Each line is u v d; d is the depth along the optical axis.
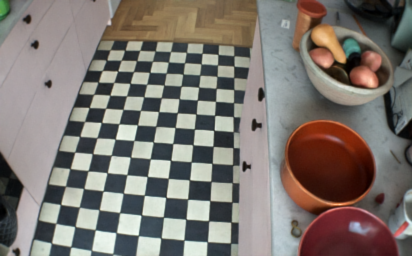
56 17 1.593
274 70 0.991
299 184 0.687
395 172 0.796
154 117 2.036
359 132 0.869
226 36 2.517
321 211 0.697
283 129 0.864
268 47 1.054
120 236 1.597
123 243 1.576
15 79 1.277
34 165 1.521
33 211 1.509
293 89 0.949
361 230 0.671
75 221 1.625
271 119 0.881
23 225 1.397
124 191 1.745
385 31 1.178
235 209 1.710
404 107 0.847
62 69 1.774
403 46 1.064
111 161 1.846
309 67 0.819
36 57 1.446
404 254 0.662
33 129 1.493
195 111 2.073
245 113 1.687
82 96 2.119
